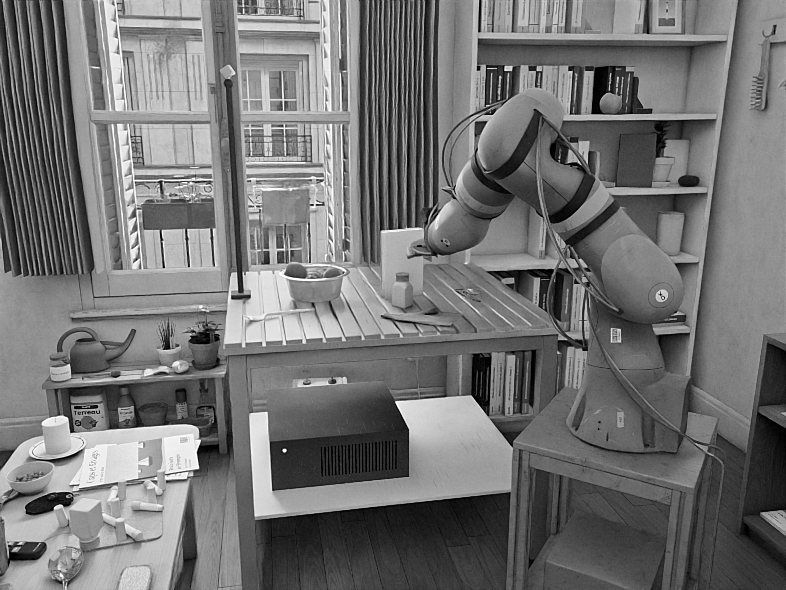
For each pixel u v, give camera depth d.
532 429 1.631
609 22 2.719
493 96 2.591
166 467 1.779
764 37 2.523
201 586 1.961
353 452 2.022
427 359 2.980
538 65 2.712
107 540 1.494
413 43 2.470
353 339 1.748
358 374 2.941
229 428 2.885
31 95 2.303
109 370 2.642
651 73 2.802
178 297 2.727
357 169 2.541
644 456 1.506
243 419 1.757
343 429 2.037
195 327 2.642
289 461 1.990
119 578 1.344
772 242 2.548
